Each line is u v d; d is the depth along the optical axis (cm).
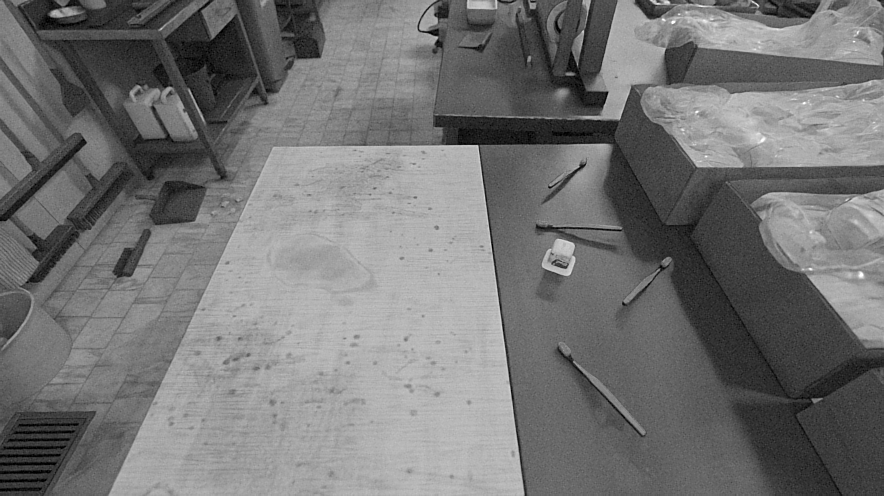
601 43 133.6
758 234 73.4
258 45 288.8
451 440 63.5
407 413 66.4
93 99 206.9
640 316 79.0
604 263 88.2
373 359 72.8
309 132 280.4
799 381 65.8
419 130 282.2
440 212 99.3
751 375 70.8
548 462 61.4
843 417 57.9
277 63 313.7
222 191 237.4
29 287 177.4
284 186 106.1
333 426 65.0
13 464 145.1
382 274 86.1
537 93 140.6
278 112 298.8
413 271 86.7
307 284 84.3
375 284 84.3
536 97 138.6
